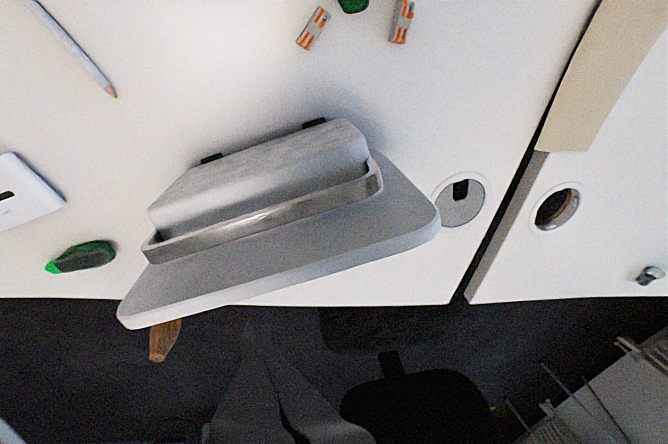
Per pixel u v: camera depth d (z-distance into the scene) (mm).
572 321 2065
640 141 375
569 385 2753
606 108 336
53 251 353
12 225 310
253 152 282
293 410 86
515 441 3292
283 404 87
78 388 1698
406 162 355
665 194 436
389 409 839
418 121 329
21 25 235
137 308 192
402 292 480
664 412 2176
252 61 274
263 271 188
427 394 868
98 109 275
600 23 284
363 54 284
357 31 272
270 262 195
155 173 319
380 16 267
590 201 422
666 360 2107
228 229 195
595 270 520
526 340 2111
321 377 1952
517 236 439
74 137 286
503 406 2801
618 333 2278
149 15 242
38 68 251
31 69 251
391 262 440
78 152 294
